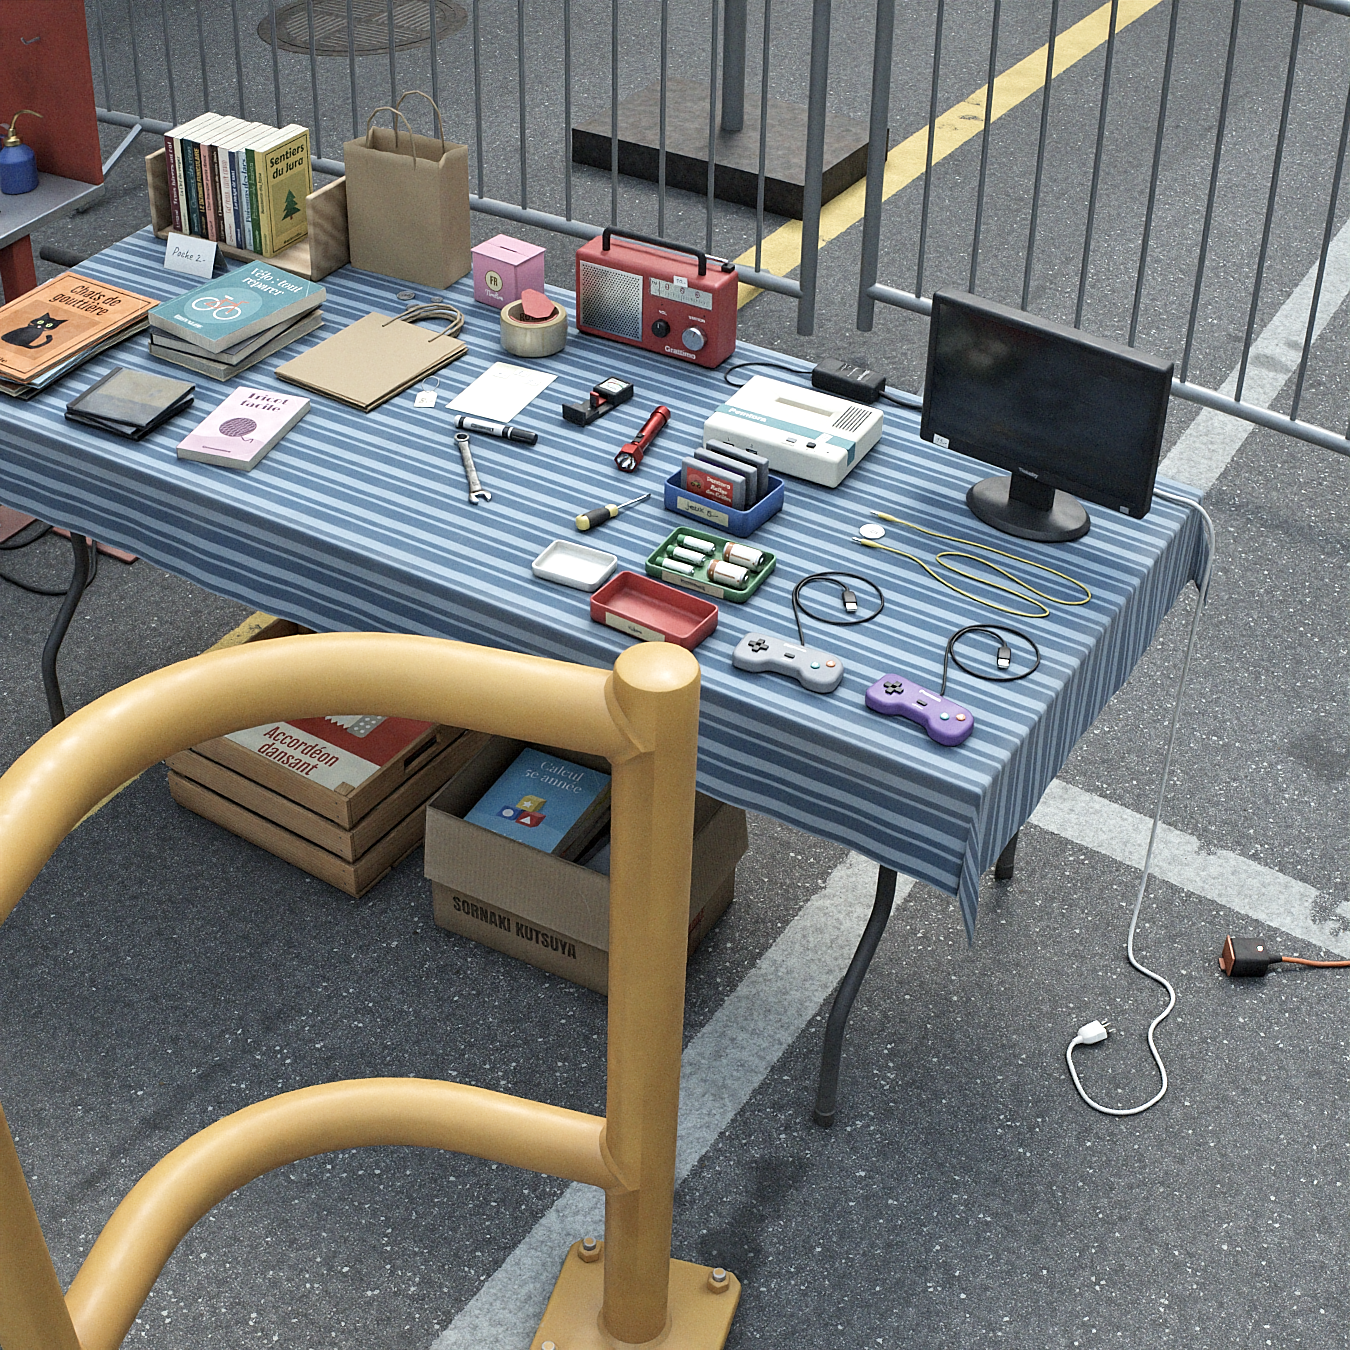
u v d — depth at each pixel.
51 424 2.856
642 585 2.501
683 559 2.561
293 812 3.135
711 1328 2.521
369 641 1.930
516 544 2.605
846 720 2.329
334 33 6.236
